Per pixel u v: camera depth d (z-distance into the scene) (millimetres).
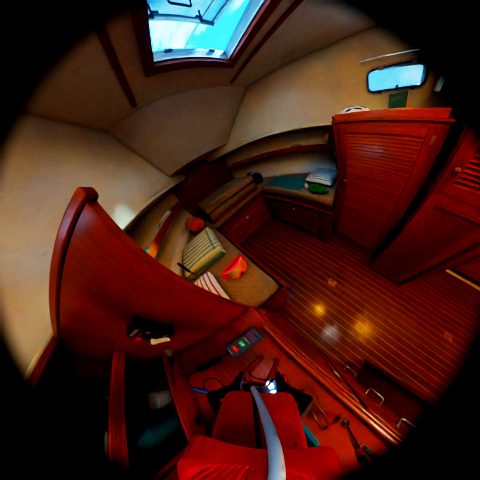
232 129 878
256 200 1430
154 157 563
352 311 421
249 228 1551
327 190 740
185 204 1676
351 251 758
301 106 354
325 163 916
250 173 1529
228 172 1852
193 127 568
